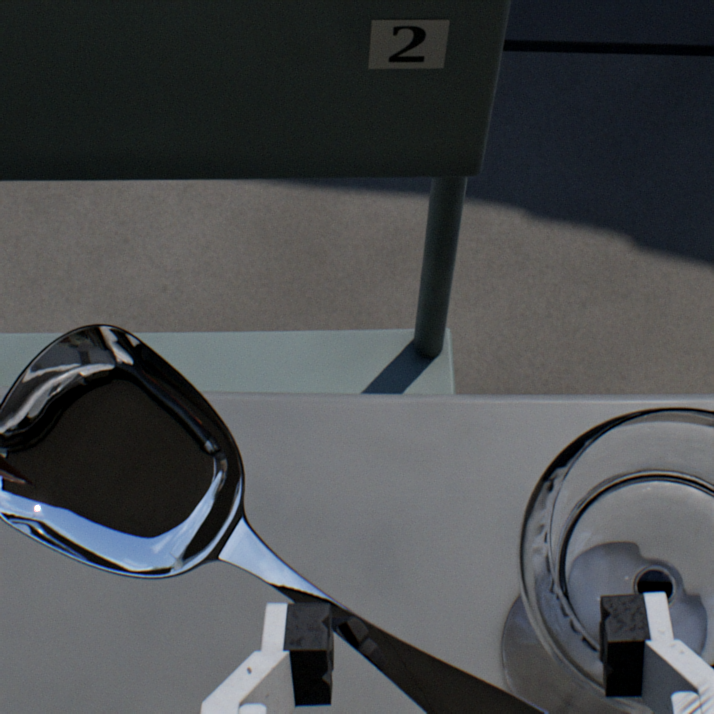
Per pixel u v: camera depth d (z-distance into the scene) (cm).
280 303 153.3
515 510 69.4
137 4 73.5
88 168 82.9
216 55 76.7
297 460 69.8
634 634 35.6
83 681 64.1
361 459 70.1
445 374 102.7
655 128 166.4
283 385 101.4
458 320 153.9
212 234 156.4
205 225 156.8
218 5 74.0
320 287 154.5
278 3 74.1
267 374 101.7
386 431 70.8
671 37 172.2
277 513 68.5
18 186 157.3
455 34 76.6
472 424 71.3
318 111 80.5
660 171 163.9
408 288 155.2
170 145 81.8
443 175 85.3
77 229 155.5
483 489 69.8
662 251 159.3
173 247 155.4
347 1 74.3
